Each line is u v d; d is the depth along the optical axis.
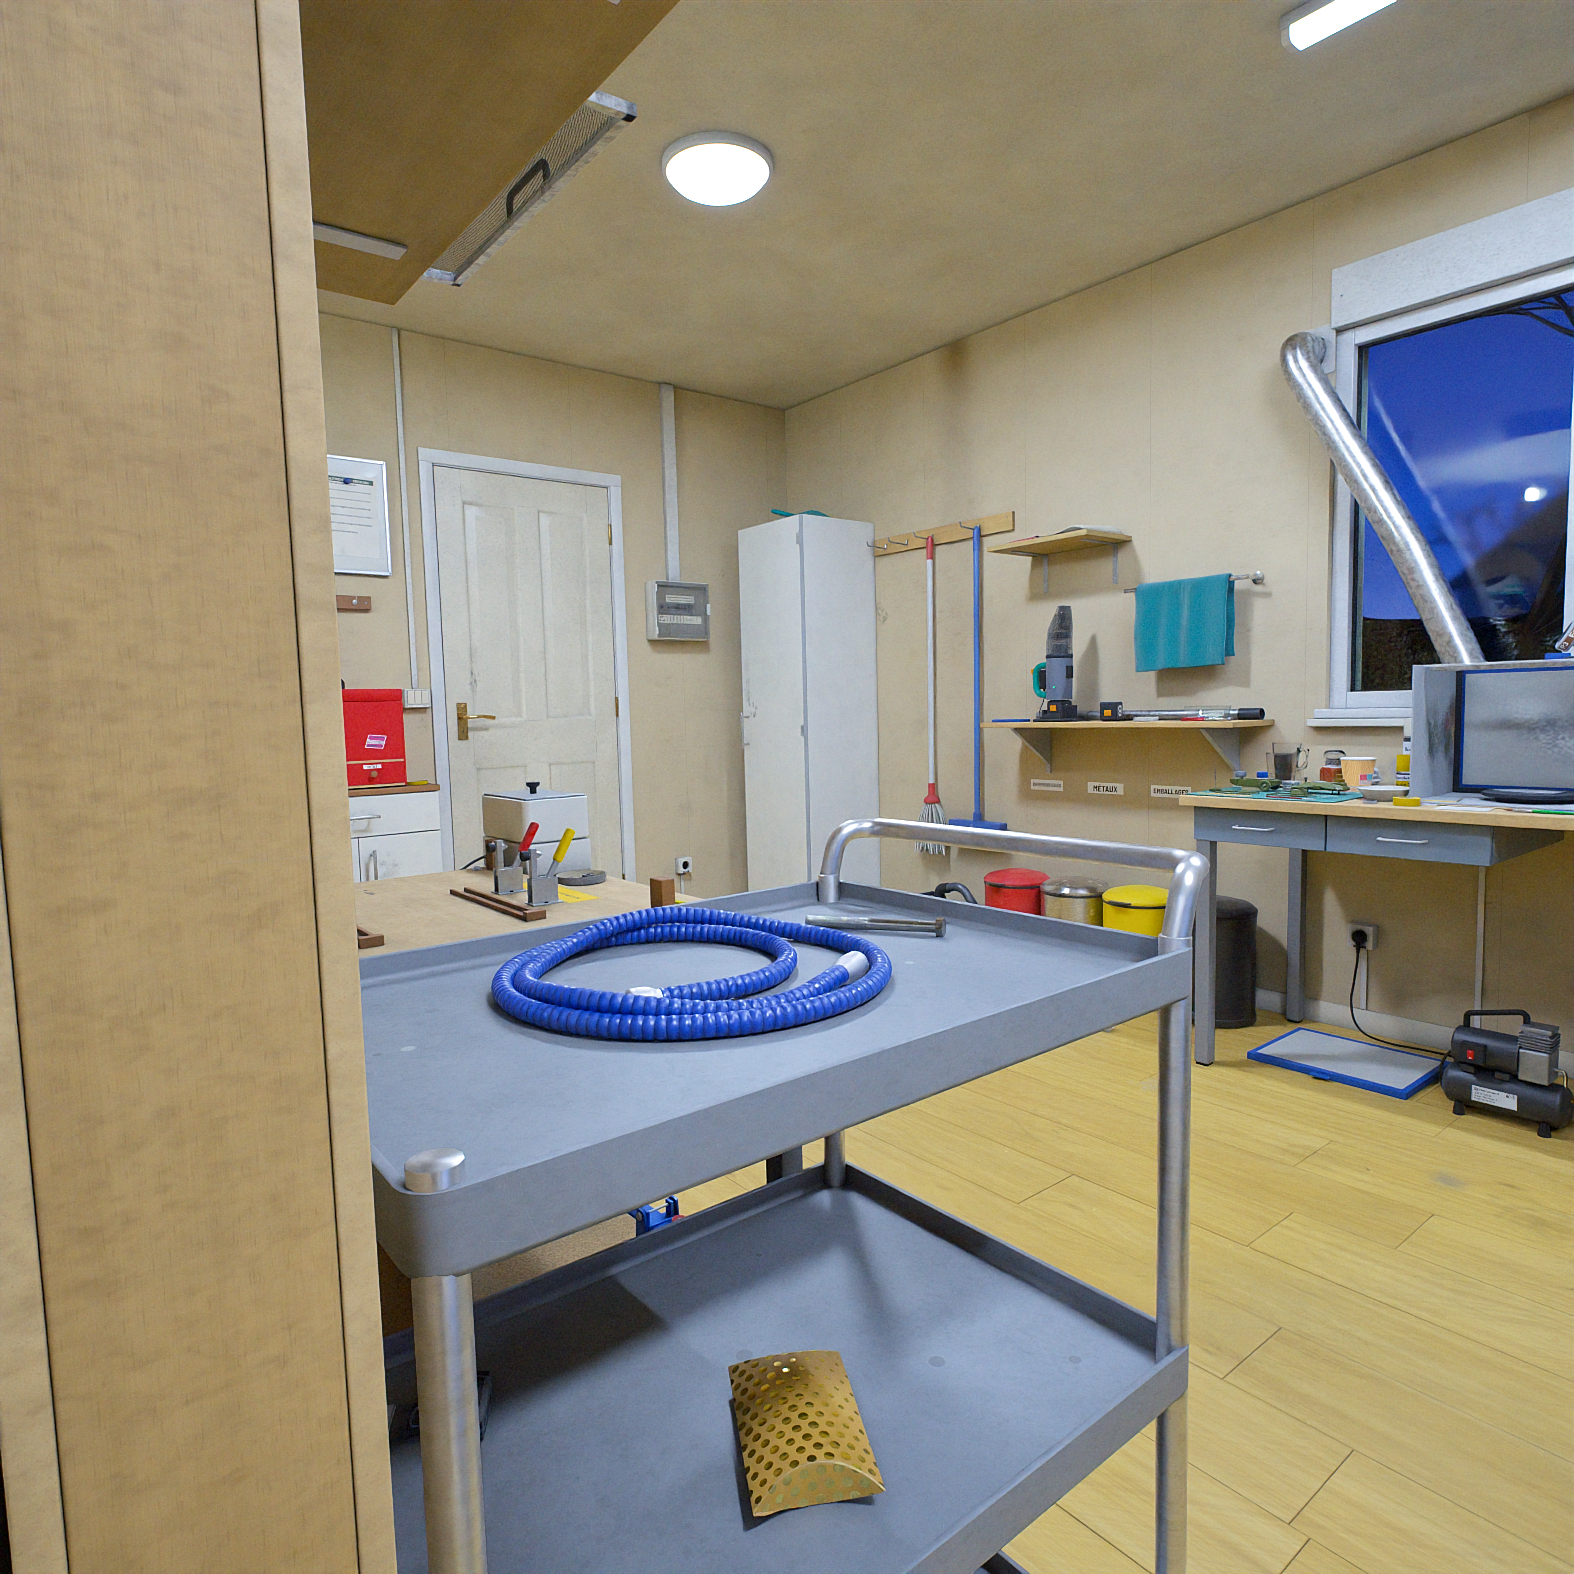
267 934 0.302
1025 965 0.817
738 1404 0.753
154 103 0.274
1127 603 3.518
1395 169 2.770
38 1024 0.268
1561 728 2.367
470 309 3.591
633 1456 0.728
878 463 4.436
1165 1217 0.795
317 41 0.572
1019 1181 2.120
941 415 4.128
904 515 4.334
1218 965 3.048
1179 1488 0.810
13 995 0.265
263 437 0.295
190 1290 0.294
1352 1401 1.437
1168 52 2.260
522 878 1.455
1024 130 2.555
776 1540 0.651
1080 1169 2.168
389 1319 1.330
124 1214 0.283
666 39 2.173
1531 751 2.417
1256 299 3.092
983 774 4.091
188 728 0.286
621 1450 0.734
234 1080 0.299
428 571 3.859
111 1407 0.283
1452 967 2.802
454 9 0.549
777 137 2.557
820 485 4.751
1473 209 2.635
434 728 3.904
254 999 0.301
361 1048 0.321
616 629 4.386
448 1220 0.412
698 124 2.492
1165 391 3.349
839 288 3.492
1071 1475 0.706
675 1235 1.015
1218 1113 2.439
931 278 3.430
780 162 2.675
